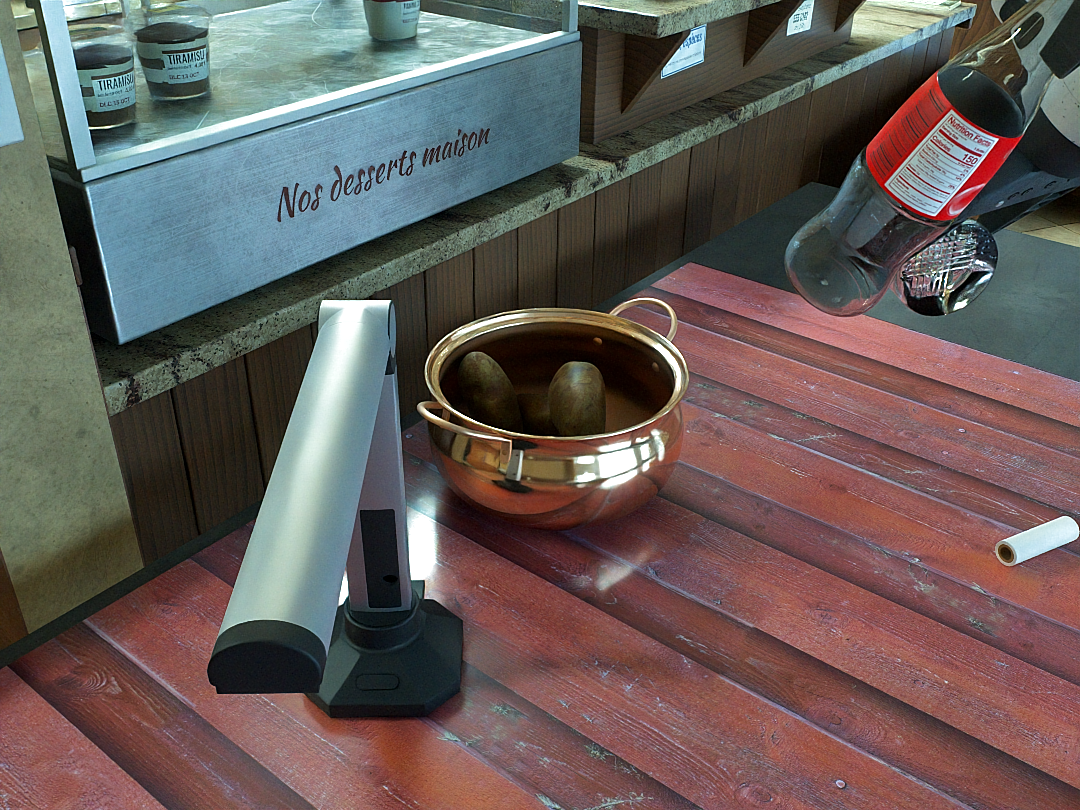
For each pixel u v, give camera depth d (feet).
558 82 4.440
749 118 5.764
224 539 3.030
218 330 3.354
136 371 3.123
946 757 2.397
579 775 2.341
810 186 5.696
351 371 1.895
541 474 2.867
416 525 3.100
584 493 2.889
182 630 2.711
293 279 3.692
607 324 3.408
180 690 2.535
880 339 4.157
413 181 3.928
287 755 2.375
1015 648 2.699
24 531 2.974
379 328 2.074
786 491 3.273
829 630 2.747
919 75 8.185
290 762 2.358
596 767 2.360
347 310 2.097
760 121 6.202
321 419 1.748
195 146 3.136
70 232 3.029
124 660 2.617
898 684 2.587
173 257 3.189
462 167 4.125
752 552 3.016
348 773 2.335
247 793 2.285
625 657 2.653
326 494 1.582
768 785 2.324
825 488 3.290
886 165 1.683
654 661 2.643
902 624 2.770
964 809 2.277
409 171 3.893
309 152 3.480
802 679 2.598
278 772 2.334
